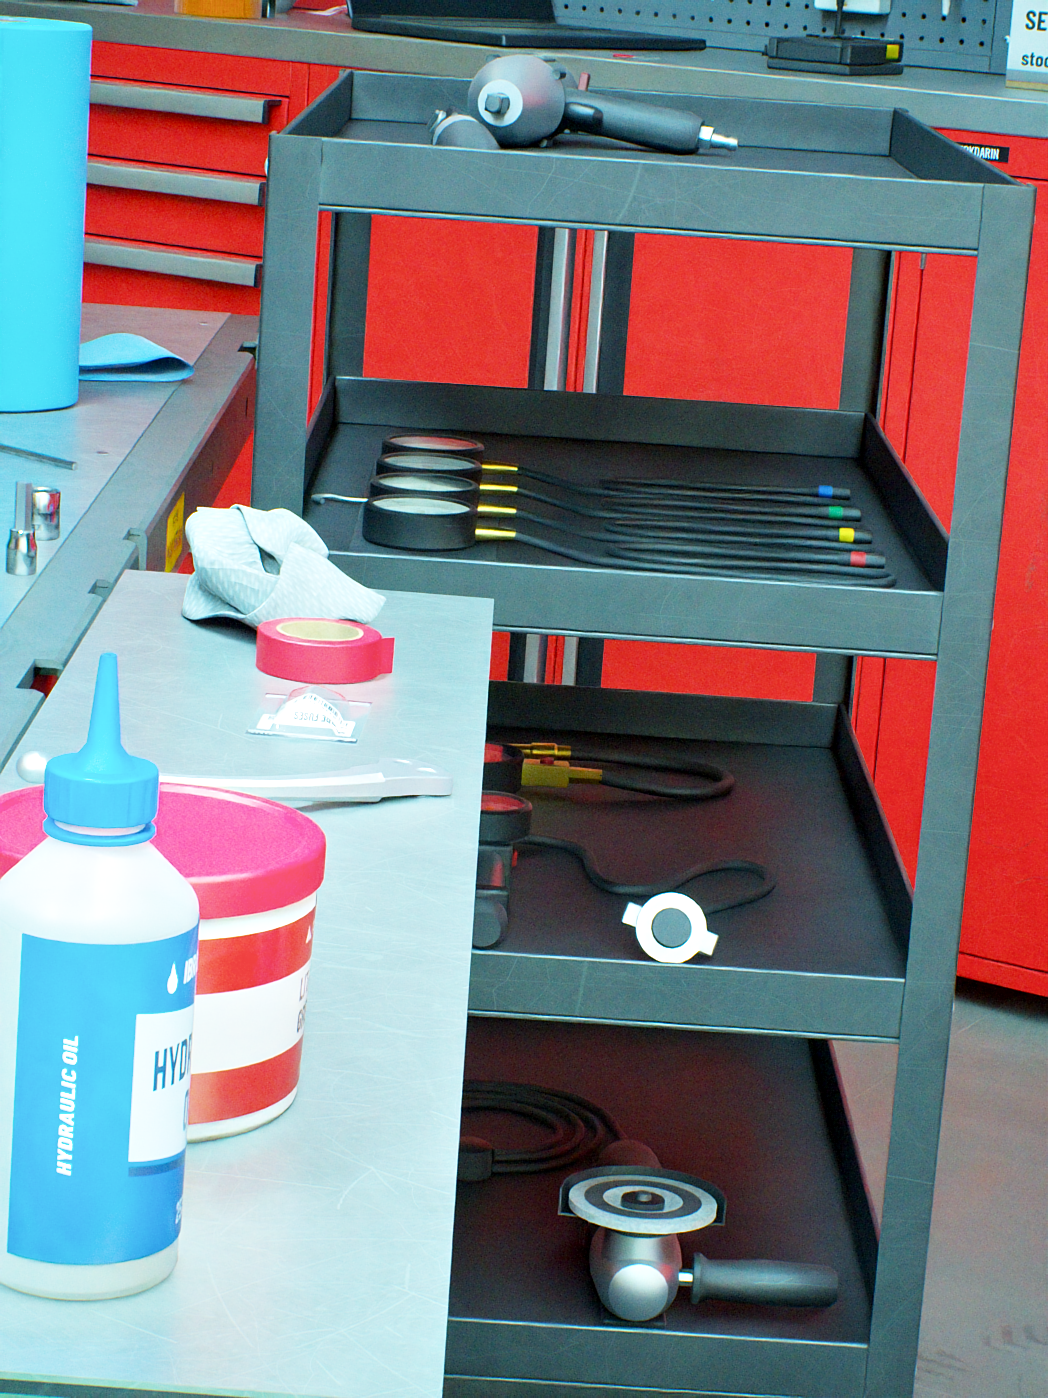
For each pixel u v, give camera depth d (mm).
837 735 2855
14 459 2131
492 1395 2216
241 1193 981
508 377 3787
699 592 2073
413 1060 1103
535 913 2347
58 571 1814
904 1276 2174
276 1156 1011
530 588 2073
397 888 1290
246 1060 1017
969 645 2076
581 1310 2308
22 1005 880
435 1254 949
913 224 2020
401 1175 1005
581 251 3712
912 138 2601
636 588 2073
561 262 3715
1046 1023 3616
